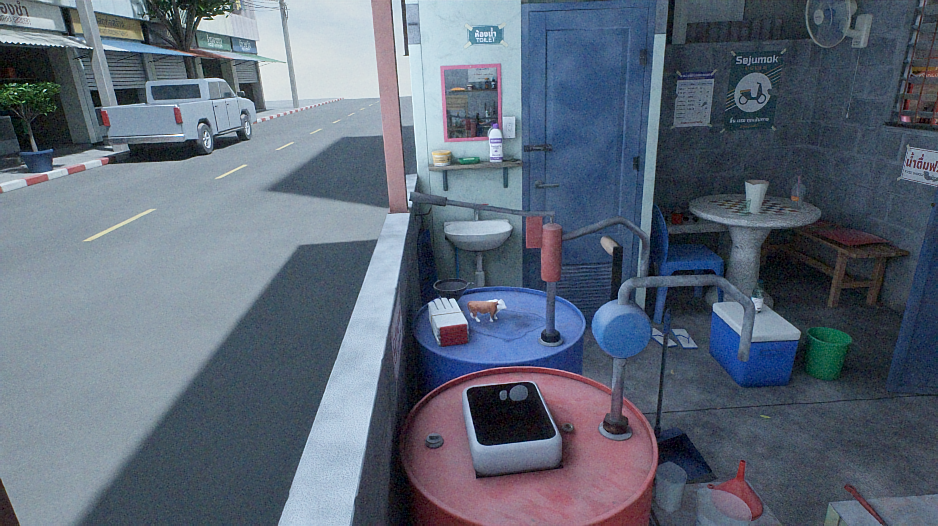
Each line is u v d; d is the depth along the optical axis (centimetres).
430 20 293.7
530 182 326.8
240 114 1578.3
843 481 223.1
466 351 163.3
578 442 121.5
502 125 314.5
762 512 138.6
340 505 75.0
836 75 411.2
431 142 315.7
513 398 134.8
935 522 97.3
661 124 437.6
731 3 455.8
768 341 280.6
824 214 432.5
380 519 97.5
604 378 304.2
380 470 101.7
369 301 142.6
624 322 111.8
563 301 192.9
